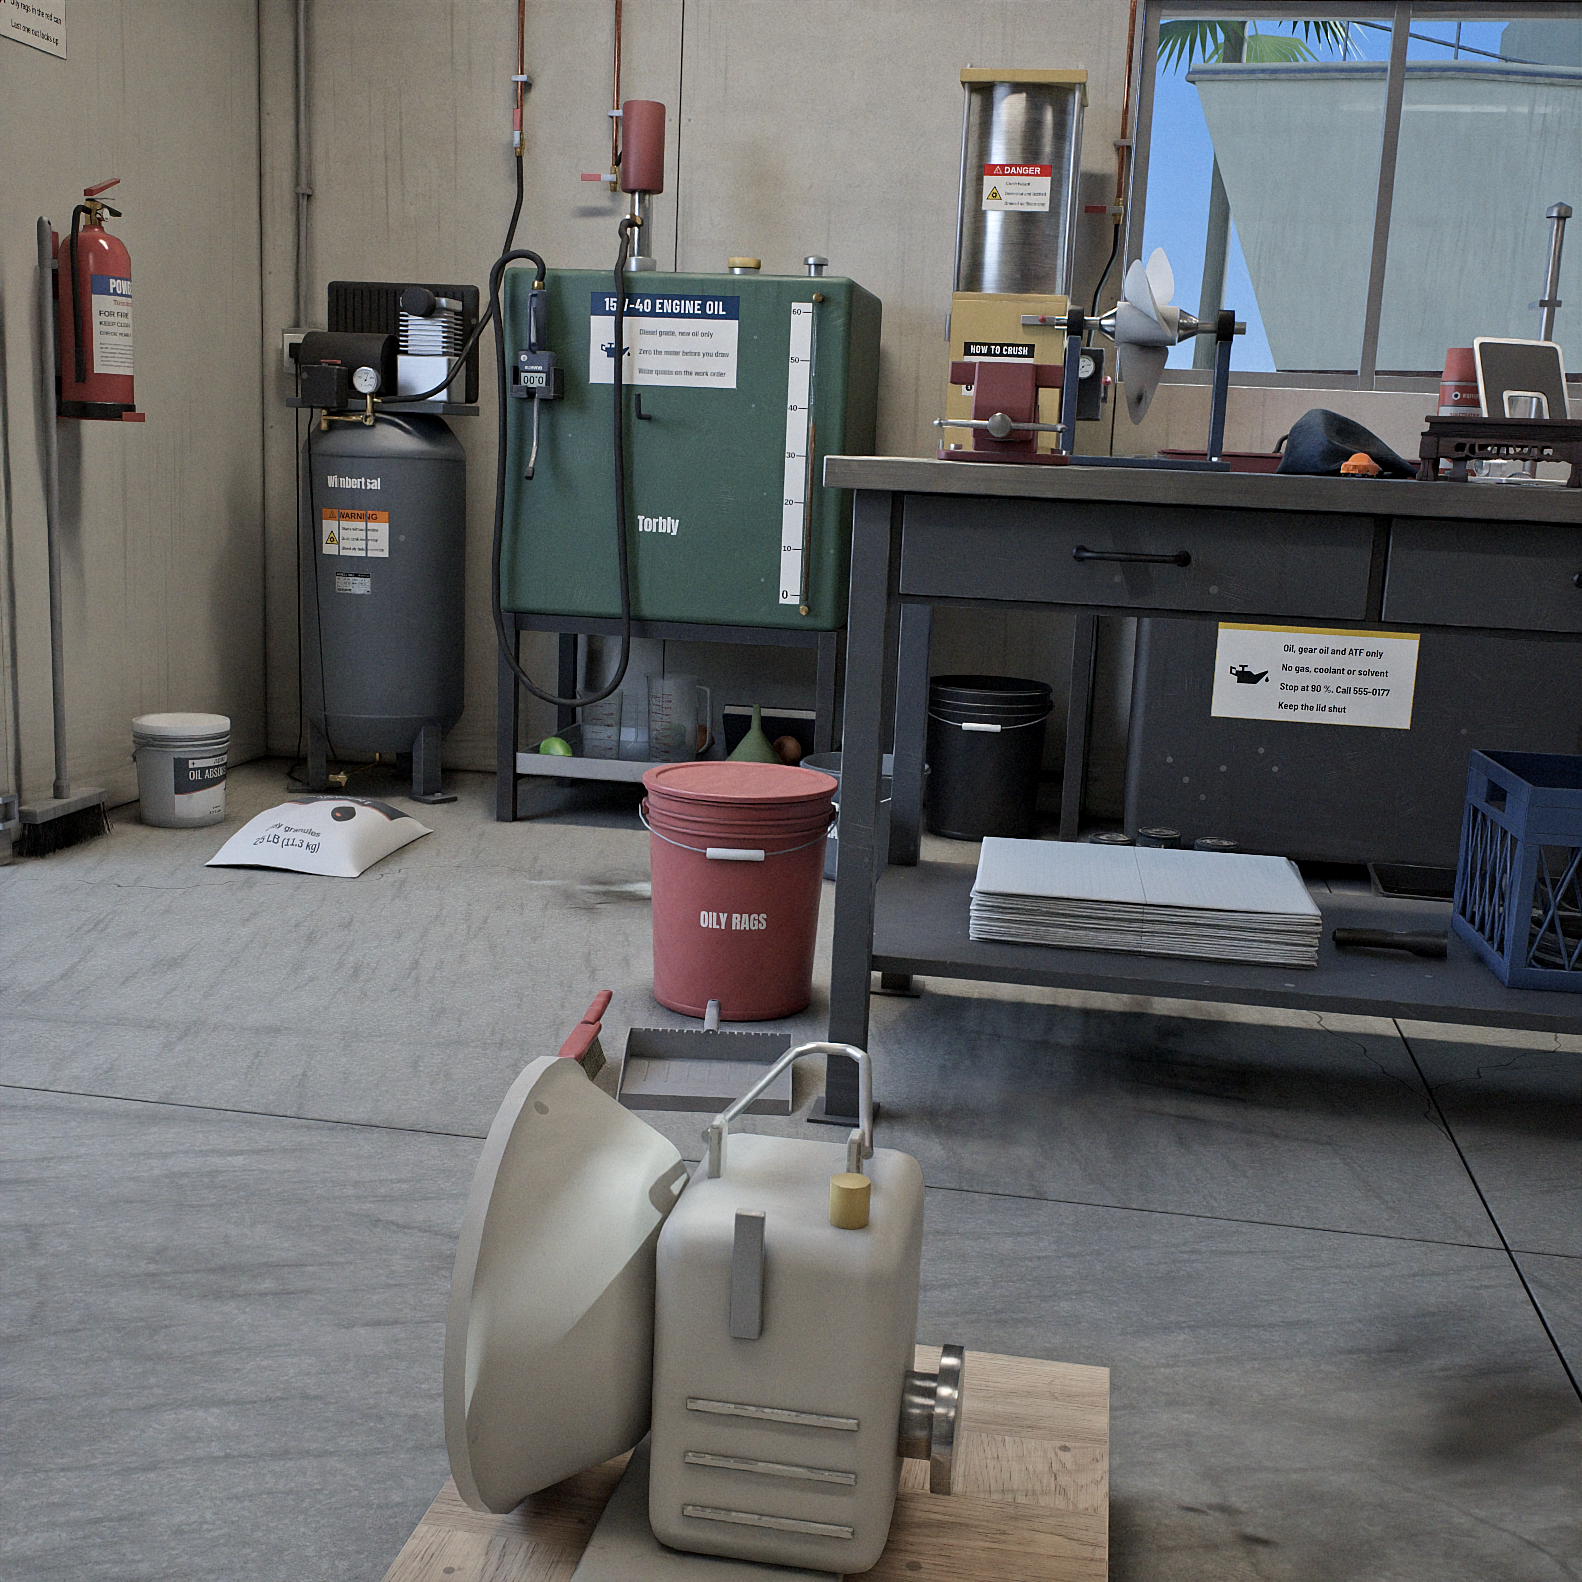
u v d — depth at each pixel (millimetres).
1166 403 4477
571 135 4608
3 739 3684
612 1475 1406
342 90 4688
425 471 4388
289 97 4715
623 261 4037
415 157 4686
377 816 3960
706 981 2901
